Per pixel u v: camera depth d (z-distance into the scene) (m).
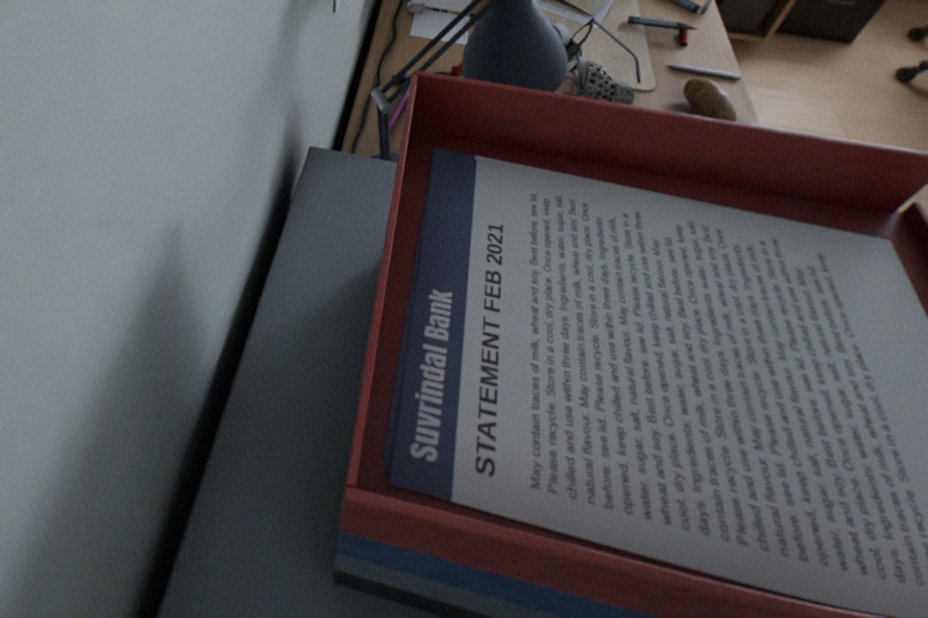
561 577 0.253
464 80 0.419
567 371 0.335
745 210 0.414
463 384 0.329
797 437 0.312
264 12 0.478
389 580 0.354
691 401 0.324
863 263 0.385
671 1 1.359
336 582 0.410
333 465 0.465
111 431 0.322
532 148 0.446
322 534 0.434
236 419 0.487
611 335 0.350
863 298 0.368
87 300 0.270
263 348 0.529
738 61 2.322
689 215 0.409
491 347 0.344
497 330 0.351
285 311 0.553
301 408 0.494
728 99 1.068
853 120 2.109
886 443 0.311
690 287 0.372
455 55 1.217
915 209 0.405
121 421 0.333
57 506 0.275
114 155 0.272
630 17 1.282
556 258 0.385
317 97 0.815
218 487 0.454
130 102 0.278
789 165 0.404
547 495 0.293
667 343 0.347
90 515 0.314
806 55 2.353
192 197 0.386
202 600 0.407
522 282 0.373
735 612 0.233
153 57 0.294
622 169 0.438
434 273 0.376
